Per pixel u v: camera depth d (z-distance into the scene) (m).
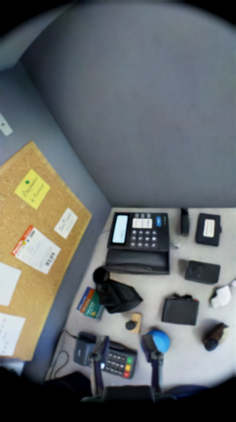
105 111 0.292
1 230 0.209
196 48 0.124
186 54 0.141
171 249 0.384
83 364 0.164
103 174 0.483
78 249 0.442
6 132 0.213
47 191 0.327
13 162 0.236
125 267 0.355
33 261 0.272
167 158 0.353
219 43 0.097
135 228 0.424
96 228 0.540
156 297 0.301
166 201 0.496
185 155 0.326
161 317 0.258
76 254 0.431
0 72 0.146
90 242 0.502
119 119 0.301
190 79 0.179
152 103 0.247
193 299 0.261
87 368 0.181
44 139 0.319
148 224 0.426
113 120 0.307
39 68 0.205
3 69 0.145
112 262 0.340
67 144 0.399
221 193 0.376
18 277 0.226
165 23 0.099
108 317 0.297
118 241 0.398
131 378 0.134
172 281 0.317
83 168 0.474
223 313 0.201
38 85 0.248
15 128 0.235
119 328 0.265
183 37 0.114
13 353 0.124
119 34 0.135
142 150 0.358
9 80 0.178
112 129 0.330
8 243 0.221
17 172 0.247
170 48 0.141
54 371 0.167
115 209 0.594
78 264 0.434
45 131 0.318
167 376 0.131
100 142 0.374
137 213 0.463
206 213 0.399
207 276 0.247
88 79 0.229
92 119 0.318
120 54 0.172
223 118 0.214
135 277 0.363
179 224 0.431
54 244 0.339
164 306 0.251
